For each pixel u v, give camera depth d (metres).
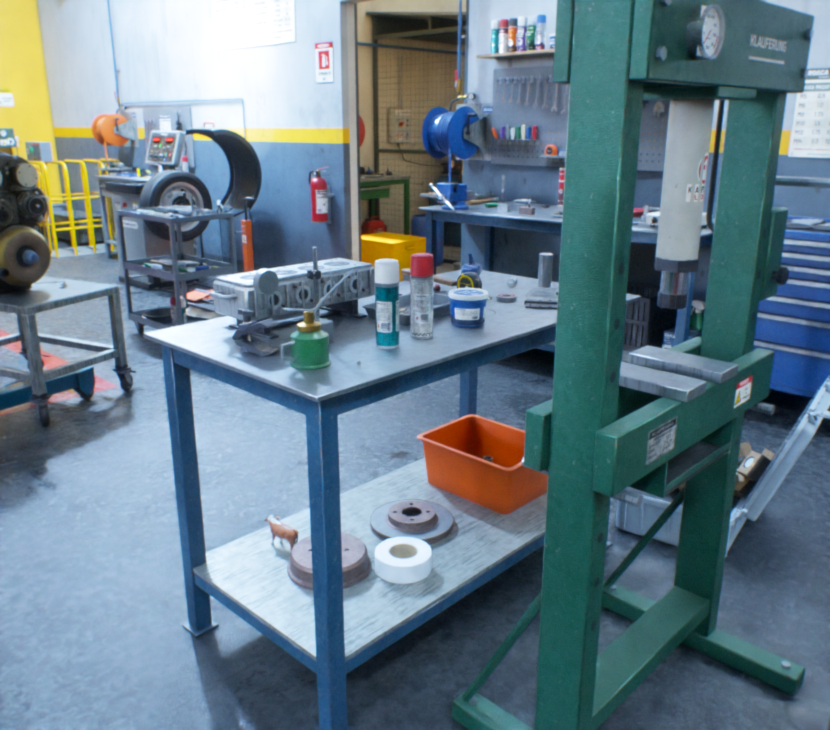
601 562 1.531
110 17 8.228
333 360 1.743
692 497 2.047
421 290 1.877
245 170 6.994
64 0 8.951
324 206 6.358
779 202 4.005
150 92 8.063
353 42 6.064
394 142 8.562
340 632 1.748
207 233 7.873
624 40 1.226
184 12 7.332
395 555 2.166
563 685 1.613
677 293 1.616
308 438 1.612
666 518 2.140
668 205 1.567
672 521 2.636
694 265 1.590
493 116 5.109
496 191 5.241
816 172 3.855
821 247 3.451
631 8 1.209
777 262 1.896
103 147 9.048
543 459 1.505
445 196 4.596
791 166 3.928
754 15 1.448
